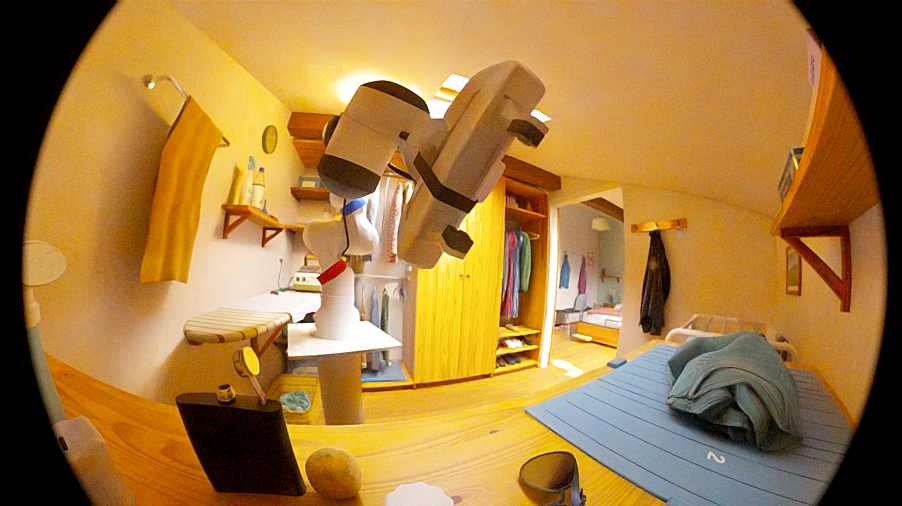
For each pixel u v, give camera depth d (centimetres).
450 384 199.0
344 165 25.4
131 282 22.6
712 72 19.4
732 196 67.1
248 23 25.5
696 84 26.6
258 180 100.2
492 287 209.7
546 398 31.9
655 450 14.8
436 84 81.3
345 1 29.0
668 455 13.2
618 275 457.1
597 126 81.6
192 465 7.3
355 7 32.0
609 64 39.1
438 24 40.8
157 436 6.9
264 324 58.3
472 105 15.9
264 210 101.2
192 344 47.9
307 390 135.9
